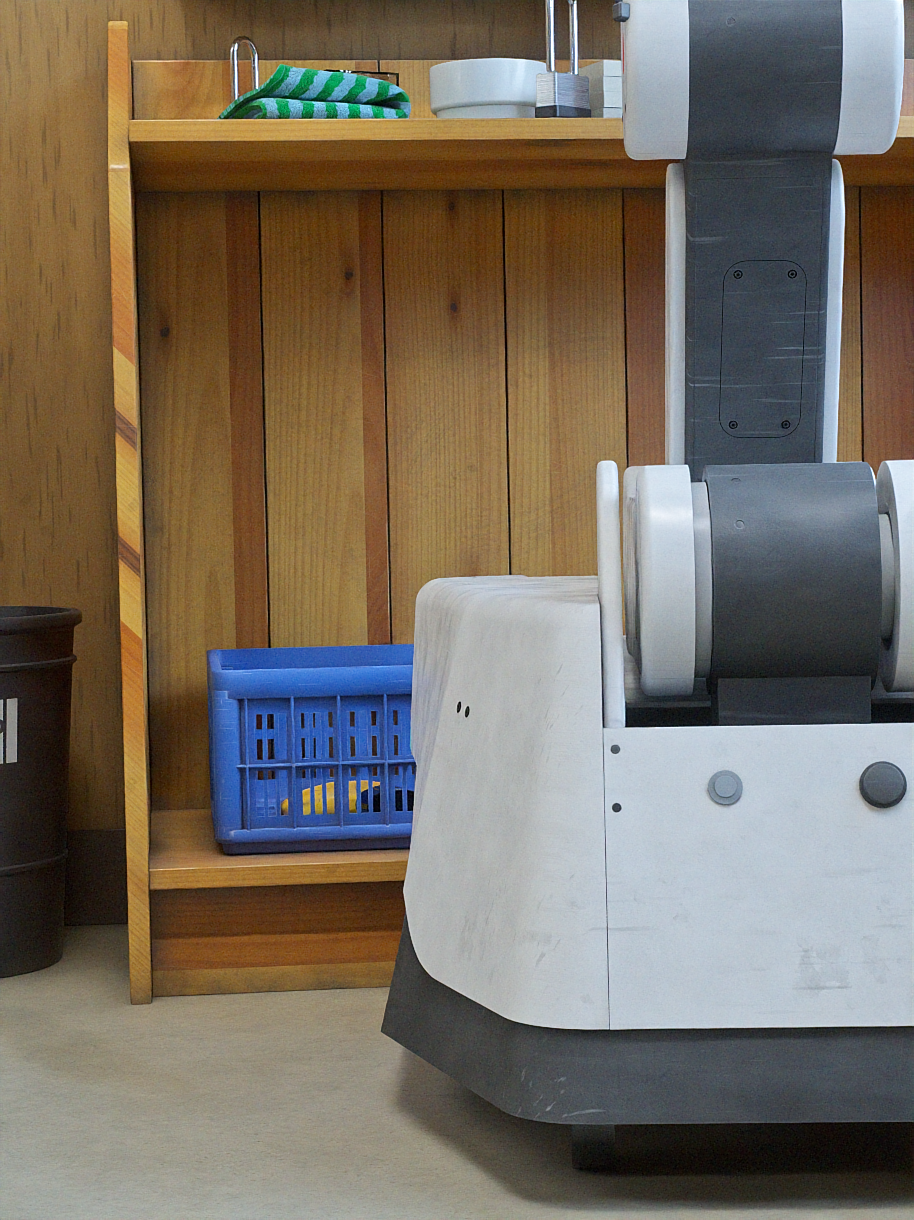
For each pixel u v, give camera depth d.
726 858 1.628
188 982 2.314
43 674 2.422
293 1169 1.729
